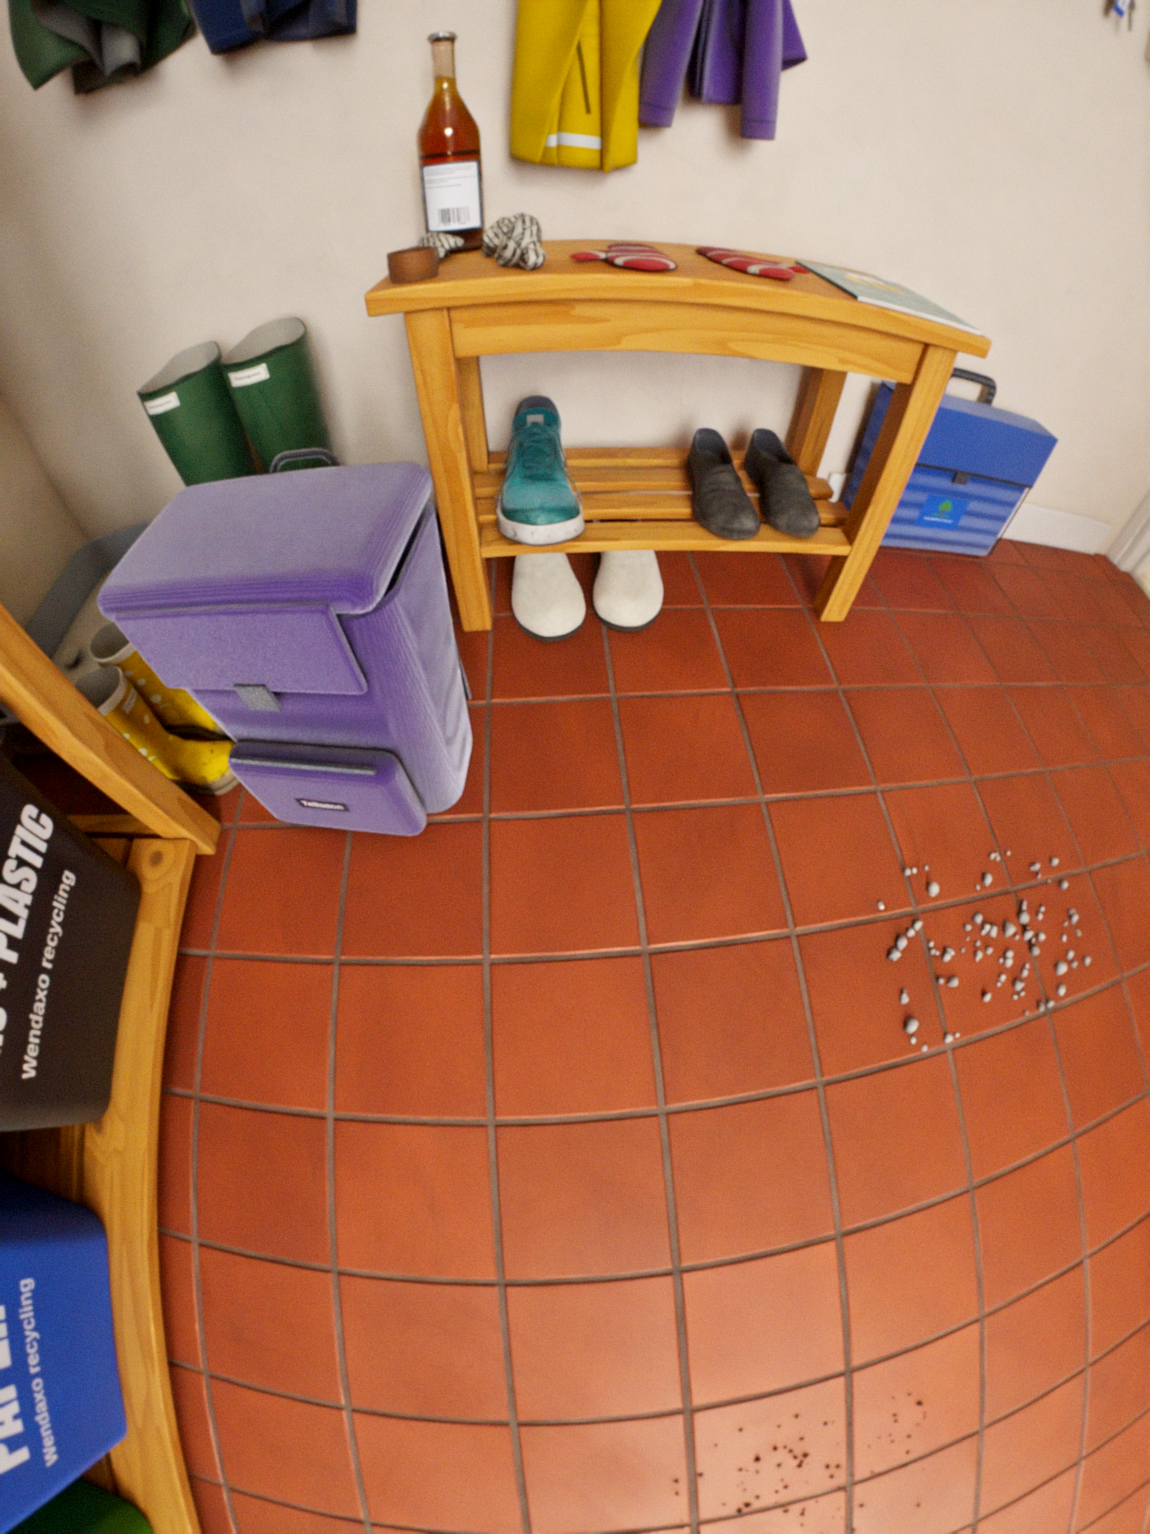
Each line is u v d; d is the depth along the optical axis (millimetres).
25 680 293
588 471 724
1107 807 587
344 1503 180
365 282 545
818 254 531
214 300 514
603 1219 377
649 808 601
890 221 472
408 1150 407
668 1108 434
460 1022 475
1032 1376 216
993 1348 251
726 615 763
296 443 580
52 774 611
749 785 614
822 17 247
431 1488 206
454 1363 293
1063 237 416
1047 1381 206
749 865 562
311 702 409
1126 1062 398
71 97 196
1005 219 425
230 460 588
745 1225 368
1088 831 568
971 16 185
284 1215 360
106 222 364
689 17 237
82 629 722
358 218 469
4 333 422
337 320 584
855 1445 217
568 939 521
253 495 353
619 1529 181
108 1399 164
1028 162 339
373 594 307
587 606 769
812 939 516
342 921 527
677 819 591
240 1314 294
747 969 502
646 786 613
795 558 842
